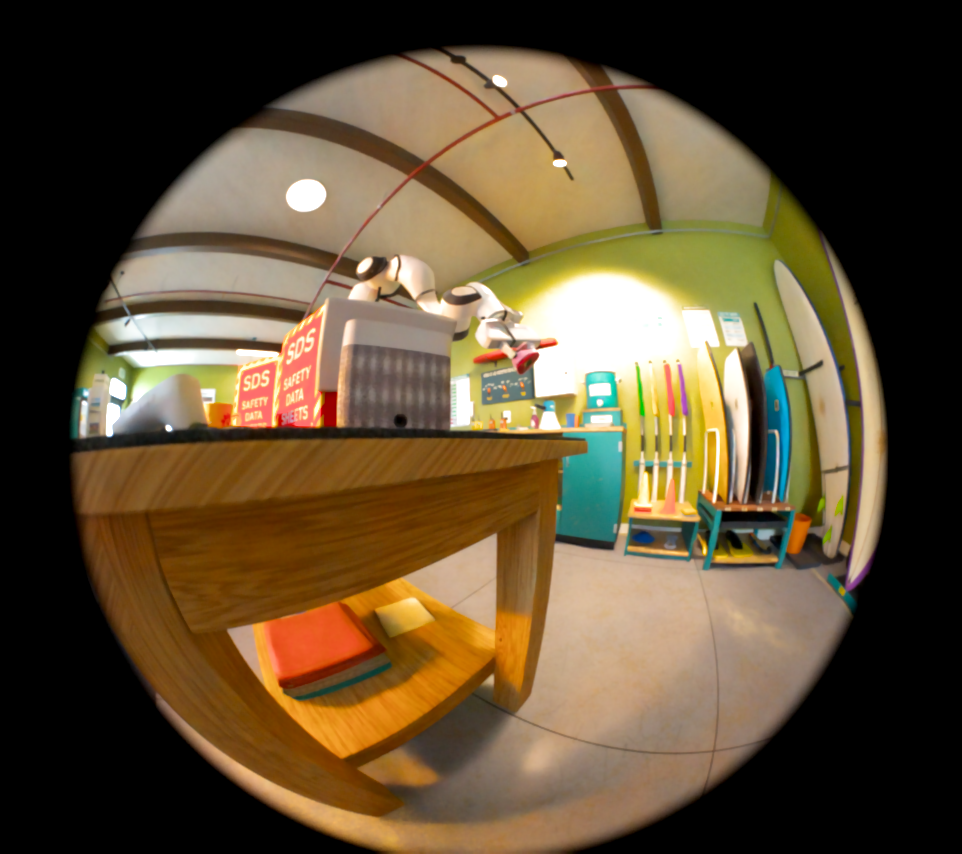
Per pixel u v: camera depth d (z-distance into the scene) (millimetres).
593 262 1702
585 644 674
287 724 71
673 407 1339
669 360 1441
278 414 459
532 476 351
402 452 120
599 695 413
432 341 313
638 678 425
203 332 1932
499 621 438
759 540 809
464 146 711
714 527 887
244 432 62
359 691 295
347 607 513
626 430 1671
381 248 1927
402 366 291
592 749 217
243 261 1182
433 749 271
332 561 129
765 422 653
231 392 3797
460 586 1197
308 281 2132
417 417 307
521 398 2354
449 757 247
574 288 1885
